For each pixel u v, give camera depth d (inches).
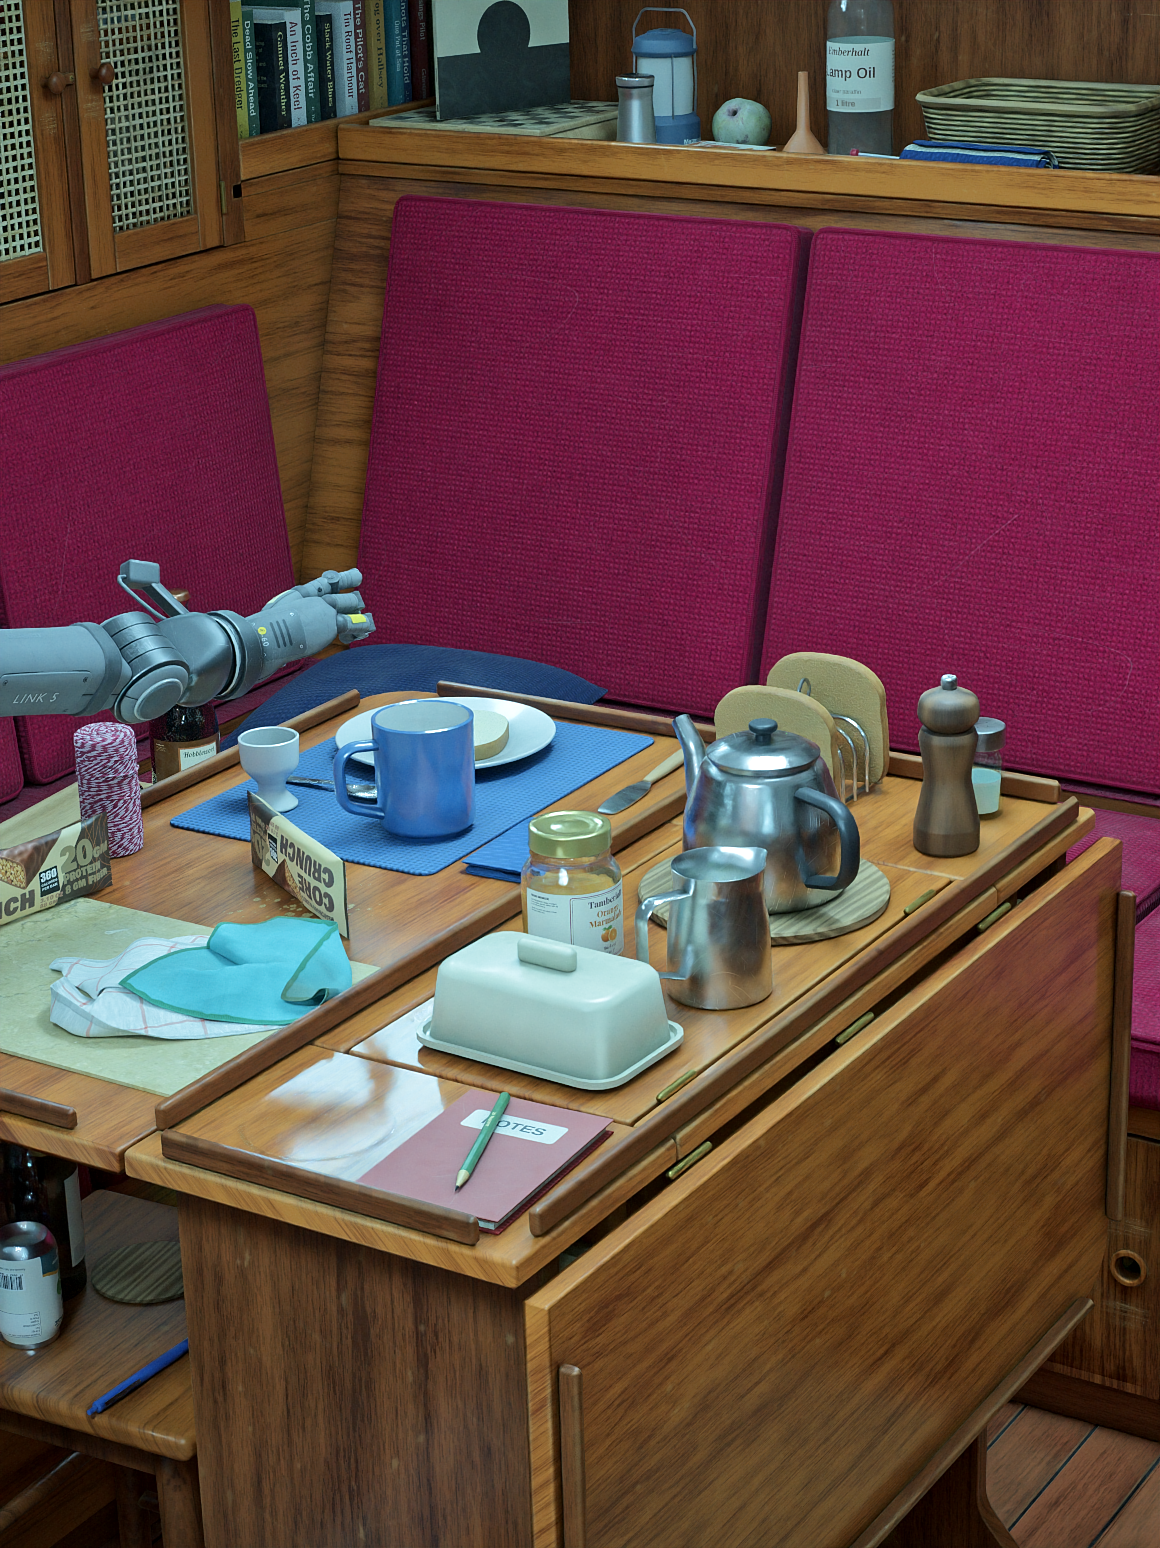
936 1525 106.02
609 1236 73.00
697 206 142.27
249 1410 78.70
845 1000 83.35
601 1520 73.75
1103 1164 99.96
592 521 142.78
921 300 133.81
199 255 144.36
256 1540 80.12
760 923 82.71
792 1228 80.31
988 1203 91.86
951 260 133.18
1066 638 130.81
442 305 146.81
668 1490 76.58
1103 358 129.40
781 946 86.99
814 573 137.27
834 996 82.51
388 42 157.03
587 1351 71.75
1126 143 136.21
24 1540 105.67
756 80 152.73
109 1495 109.44
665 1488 76.42
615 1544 74.59
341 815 97.78
